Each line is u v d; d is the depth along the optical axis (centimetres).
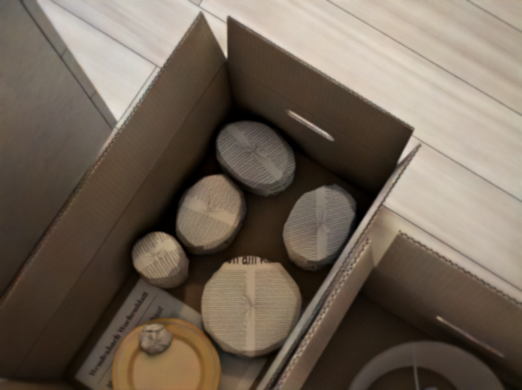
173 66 142.3
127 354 177.6
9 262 168.3
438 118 188.8
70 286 149.8
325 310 102.3
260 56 147.5
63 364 175.2
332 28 192.7
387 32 192.3
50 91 142.0
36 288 140.5
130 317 182.1
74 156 167.7
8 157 141.7
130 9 194.5
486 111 188.8
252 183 176.1
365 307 148.9
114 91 191.3
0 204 149.3
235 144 176.7
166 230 185.2
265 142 176.7
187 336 178.0
